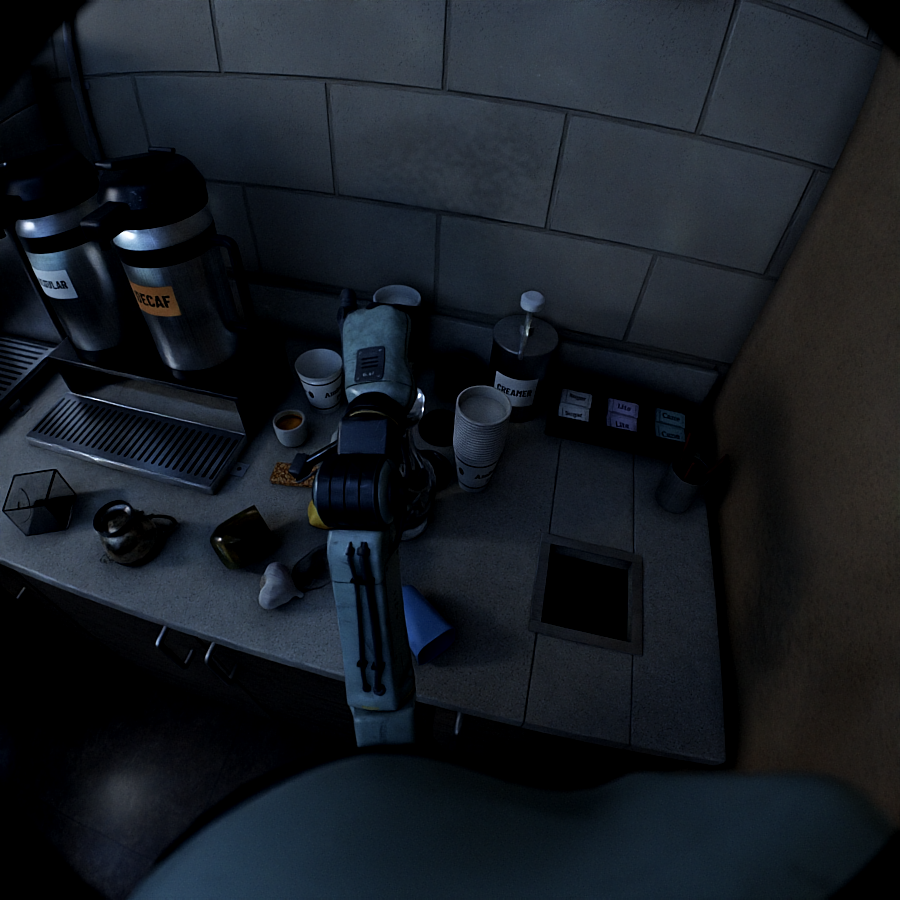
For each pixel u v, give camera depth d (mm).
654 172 793
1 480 857
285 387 1066
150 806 1226
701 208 816
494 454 836
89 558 779
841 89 633
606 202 847
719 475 973
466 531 875
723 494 936
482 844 90
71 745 1292
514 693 706
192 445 922
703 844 73
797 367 753
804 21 583
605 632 1218
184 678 1195
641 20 643
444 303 1068
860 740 449
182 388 898
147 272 725
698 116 717
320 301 1109
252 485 903
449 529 875
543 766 997
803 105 665
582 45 684
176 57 793
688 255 880
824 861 66
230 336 882
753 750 634
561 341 1057
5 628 1347
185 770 1301
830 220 713
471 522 888
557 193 855
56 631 1255
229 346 889
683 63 670
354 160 884
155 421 953
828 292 694
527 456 999
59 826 1137
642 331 1014
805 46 607
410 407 541
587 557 884
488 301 1041
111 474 891
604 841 89
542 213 886
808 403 703
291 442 941
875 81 598
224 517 855
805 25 587
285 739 1387
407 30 714
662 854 75
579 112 753
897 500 486
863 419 570
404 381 533
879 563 494
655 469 1003
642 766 846
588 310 1007
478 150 830
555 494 943
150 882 89
